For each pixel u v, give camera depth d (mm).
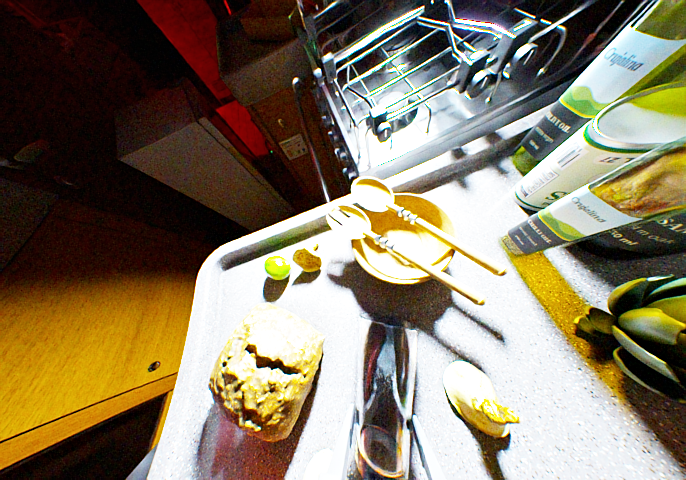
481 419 204
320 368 273
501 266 213
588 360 219
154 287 934
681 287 198
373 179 310
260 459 253
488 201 314
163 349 890
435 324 259
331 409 251
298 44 717
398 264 302
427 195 348
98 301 782
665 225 201
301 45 721
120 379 770
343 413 246
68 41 1286
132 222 962
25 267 703
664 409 203
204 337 318
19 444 627
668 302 183
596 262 251
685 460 194
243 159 1077
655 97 211
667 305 182
